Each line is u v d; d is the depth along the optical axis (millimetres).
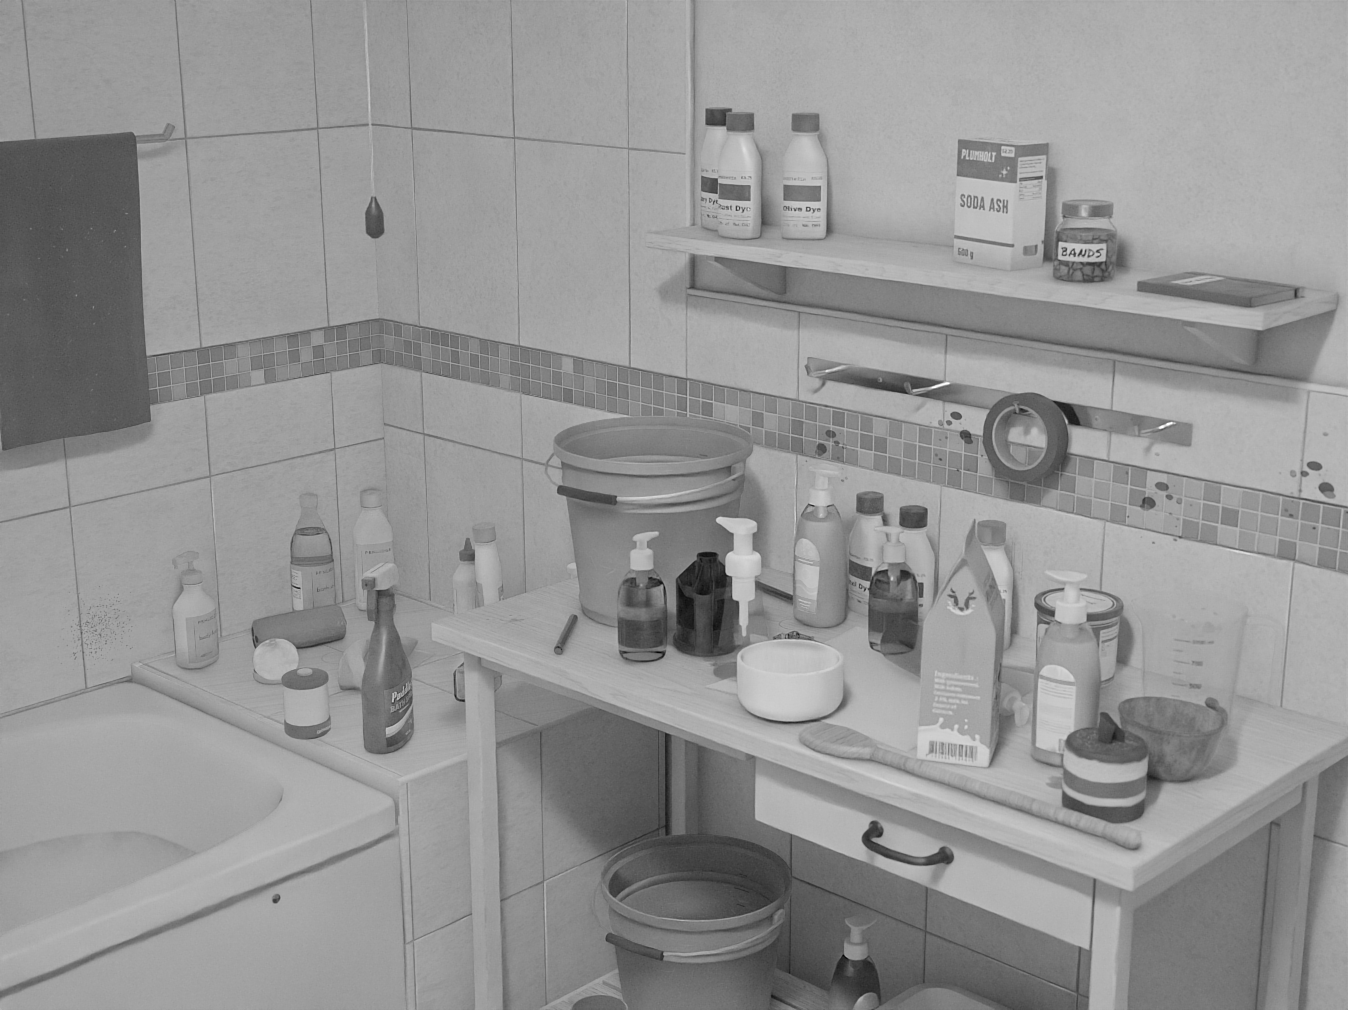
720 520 2422
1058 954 2665
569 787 2979
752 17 2716
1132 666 2482
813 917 2975
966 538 2115
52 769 2991
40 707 3058
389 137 3297
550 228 3069
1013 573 2587
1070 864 1990
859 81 2612
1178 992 2542
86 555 3082
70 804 3012
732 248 2591
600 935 3097
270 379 3272
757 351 2821
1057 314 2472
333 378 3367
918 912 2825
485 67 3098
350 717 2946
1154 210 2350
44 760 2982
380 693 2778
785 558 2865
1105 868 1961
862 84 2609
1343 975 2373
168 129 2969
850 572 2678
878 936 2889
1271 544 2321
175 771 2982
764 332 2804
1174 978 2542
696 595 2487
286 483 3336
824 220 2618
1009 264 2361
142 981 2469
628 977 2732
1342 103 2167
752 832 3029
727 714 2326
